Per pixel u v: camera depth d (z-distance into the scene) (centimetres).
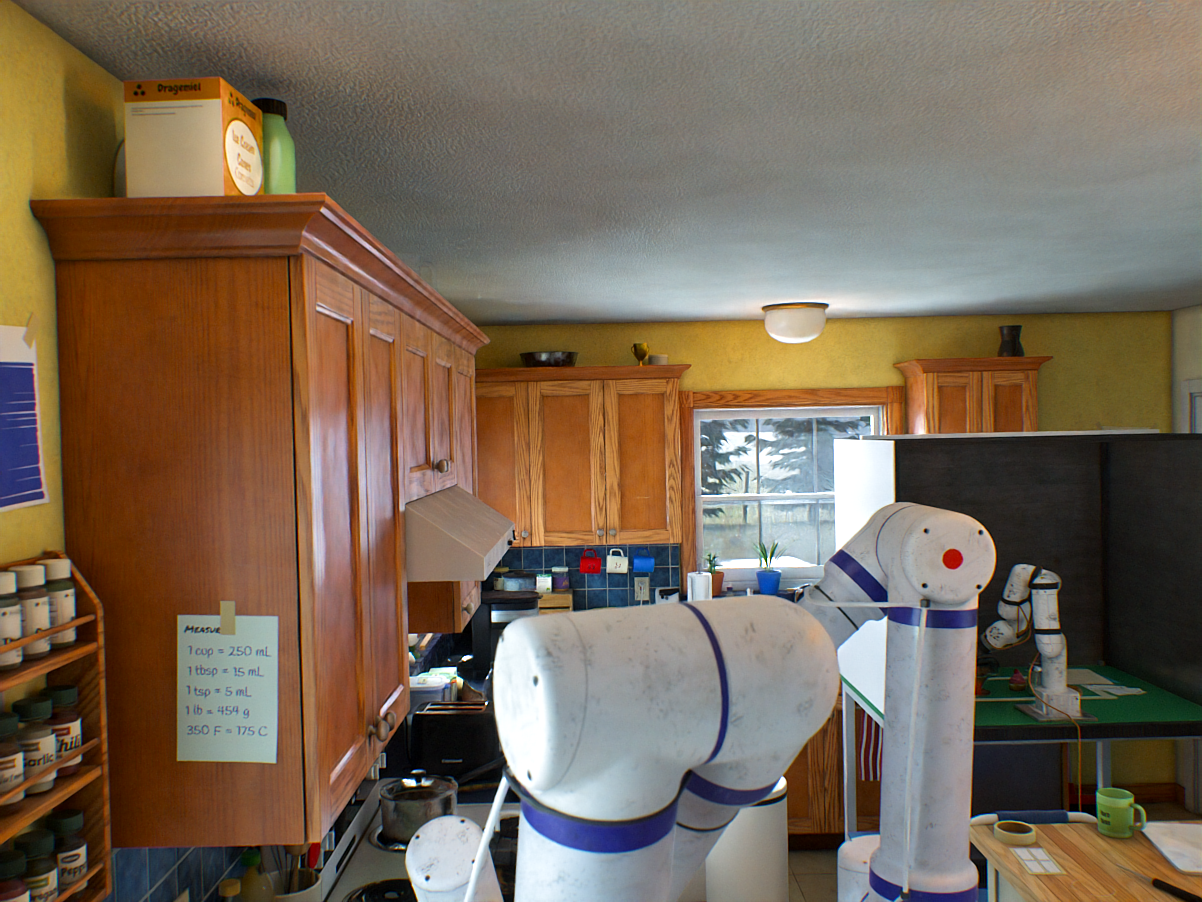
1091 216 274.5
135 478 135.6
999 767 464.5
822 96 169.7
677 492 488.9
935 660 152.9
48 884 120.3
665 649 81.2
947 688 152.9
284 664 136.2
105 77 150.4
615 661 79.2
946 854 153.6
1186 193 249.0
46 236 133.1
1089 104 177.2
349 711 157.9
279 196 129.1
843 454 418.5
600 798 80.1
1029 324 518.7
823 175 223.2
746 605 87.6
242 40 140.4
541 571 521.2
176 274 135.0
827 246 311.3
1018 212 267.2
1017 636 371.7
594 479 488.8
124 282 135.0
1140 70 160.5
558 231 278.8
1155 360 519.1
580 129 185.2
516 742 82.0
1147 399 519.6
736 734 82.9
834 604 158.1
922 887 152.5
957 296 440.9
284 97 164.3
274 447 135.5
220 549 135.8
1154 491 397.9
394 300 195.4
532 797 83.5
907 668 154.9
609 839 81.1
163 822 136.7
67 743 126.0
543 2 130.2
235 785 136.6
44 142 133.1
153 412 135.4
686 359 519.3
